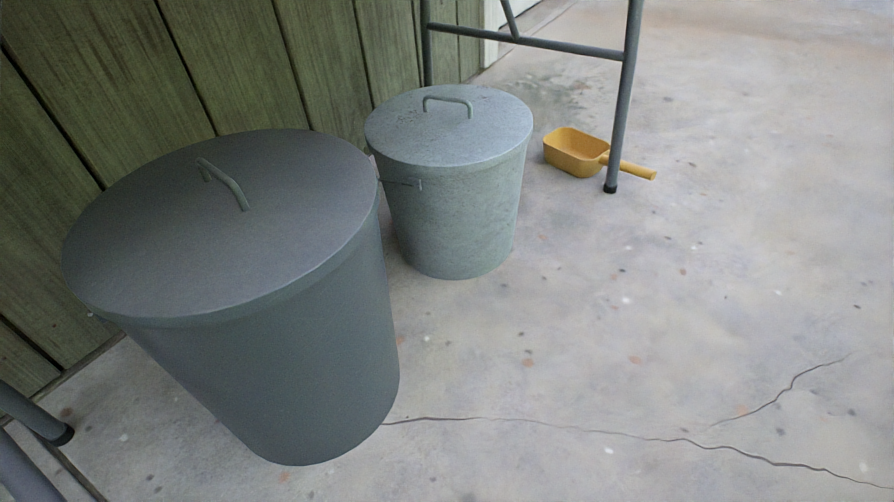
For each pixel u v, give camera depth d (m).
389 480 0.617
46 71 0.609
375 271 0.517
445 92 0.832
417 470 0.625
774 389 0.683
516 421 0.668
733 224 0.950
